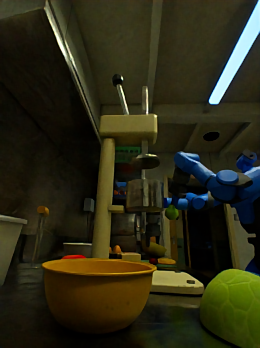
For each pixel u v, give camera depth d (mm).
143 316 227
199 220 9679
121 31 1369
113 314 170
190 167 863
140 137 515
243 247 2591
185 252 3985
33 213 783
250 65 1591
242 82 1761
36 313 225
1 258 302
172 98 1988
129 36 1400
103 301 167
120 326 178
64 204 1105
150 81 1619
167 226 2754
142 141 517
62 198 1074
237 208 963
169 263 738
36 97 651
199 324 210
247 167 970
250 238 903
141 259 923
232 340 168
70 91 619
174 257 3537
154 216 1060
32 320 205
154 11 1126
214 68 1630
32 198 775
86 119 761
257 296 176
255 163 3001
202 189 5110
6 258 314
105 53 1534
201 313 211
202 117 1920
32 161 772
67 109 706
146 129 501
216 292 202
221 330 178
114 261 291
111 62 1610
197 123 2164
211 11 1231
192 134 2387
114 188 1786
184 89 1865
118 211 452
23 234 703
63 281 175
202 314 207
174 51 1498
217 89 1596
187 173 928
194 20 1285
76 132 856
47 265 222
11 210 647
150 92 1739
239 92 1878
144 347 161
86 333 176
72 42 1220
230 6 1202
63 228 1093
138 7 1225
